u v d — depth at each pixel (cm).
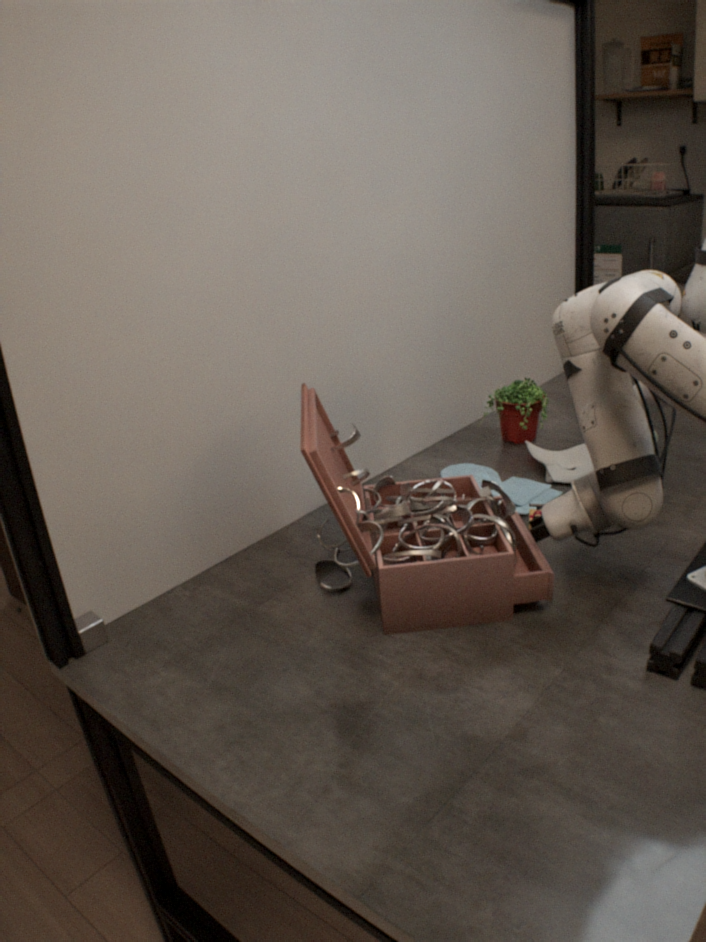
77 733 177.0
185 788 76.5
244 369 107.9
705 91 250.9
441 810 65.4
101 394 90.0
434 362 146.1
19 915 127.9
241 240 102.0
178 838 145.6
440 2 123.7
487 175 147.1
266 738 75.9
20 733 177.2
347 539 85.1
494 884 57.3
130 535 98.0
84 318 85.8
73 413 87.4
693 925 51.6
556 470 131.7
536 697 78.9
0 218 74.8
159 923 113.7
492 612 92.2
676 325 70.3
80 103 78.6
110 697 83.2
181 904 108.7
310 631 93.8
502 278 160.1
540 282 174.5
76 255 83.0
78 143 79.7
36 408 83.4
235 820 67.7
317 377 120.6
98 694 83.8
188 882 135.1
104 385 90.1
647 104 296.3
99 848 143.2
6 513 81.5
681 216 270.3
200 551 108.6
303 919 126.6
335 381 124.2
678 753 68.8
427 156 130.5
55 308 82.5
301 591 103.0
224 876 136.3
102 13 77.6
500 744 72.7
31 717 183.0
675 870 56.4
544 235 171.5
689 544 106.6
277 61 99.1
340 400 126.3
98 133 81.3
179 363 98.5
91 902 130.8
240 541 114.7
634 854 58.5
